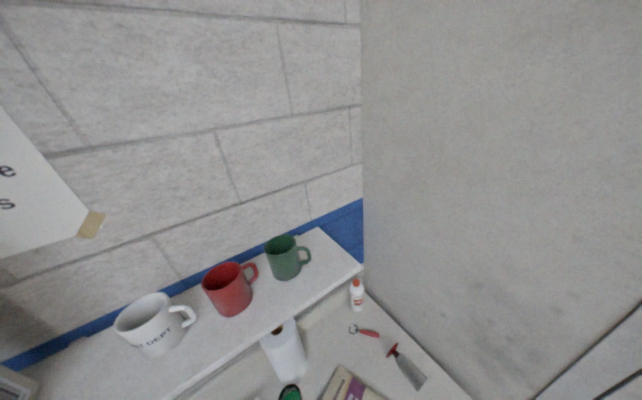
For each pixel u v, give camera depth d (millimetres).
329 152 685
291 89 539
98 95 355
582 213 359
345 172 762
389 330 928
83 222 401
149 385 365
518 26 342
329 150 682
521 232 445
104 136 377
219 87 449
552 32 316
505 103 390
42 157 344
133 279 489
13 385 339
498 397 663
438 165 544
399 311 962
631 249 329
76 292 436
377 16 533
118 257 456
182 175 469
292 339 682
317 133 632
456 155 497
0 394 320
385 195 754
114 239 441
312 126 614
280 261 496
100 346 430
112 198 414
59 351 457
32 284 393
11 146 322
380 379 780
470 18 387
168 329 398
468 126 454
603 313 384
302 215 718
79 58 330
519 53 352
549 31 317
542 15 317
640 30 259
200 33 400
